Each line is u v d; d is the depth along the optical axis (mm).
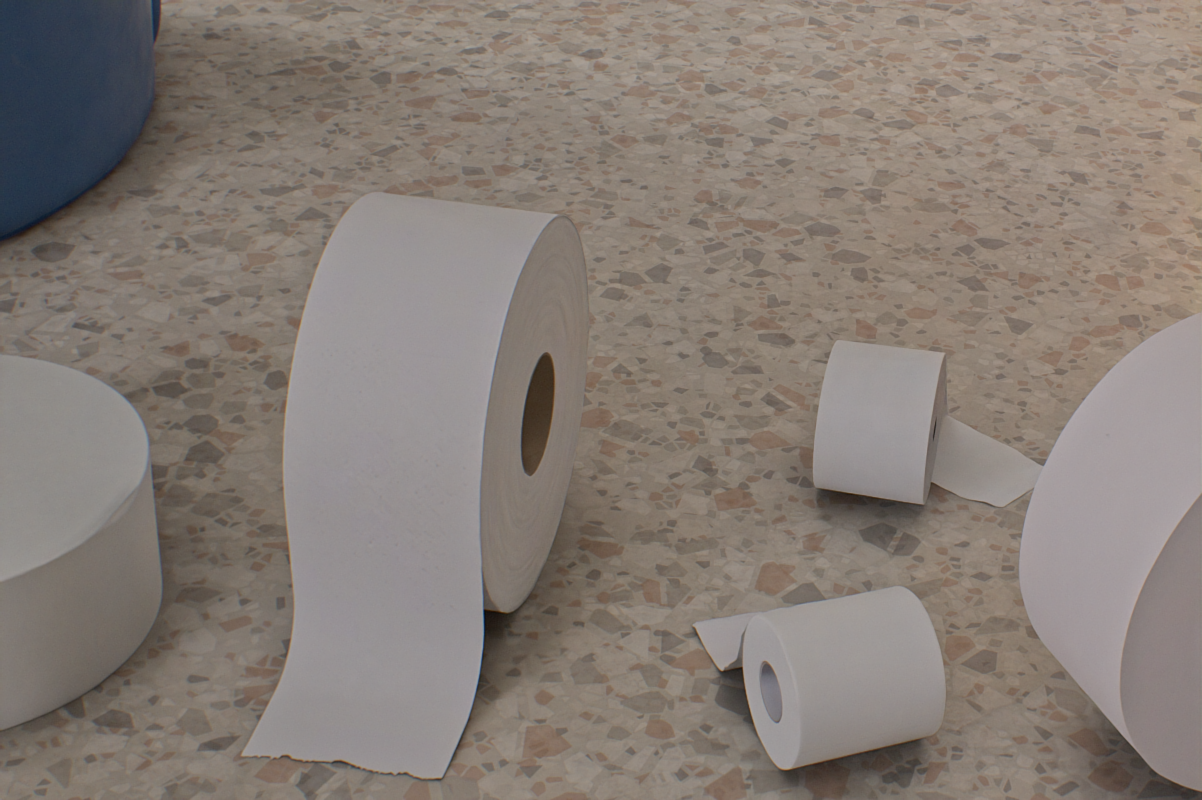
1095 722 1108
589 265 1479
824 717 1025
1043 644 1160
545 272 1106
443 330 1040
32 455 1092
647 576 1185
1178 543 955
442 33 1799
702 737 1076
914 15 1908
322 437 1038
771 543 1220
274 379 1326
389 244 1069
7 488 1066
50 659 1040
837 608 1053
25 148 1427
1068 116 1748
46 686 1044
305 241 1478
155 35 1685
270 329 1376
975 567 1215
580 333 1201
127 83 1529
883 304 1463
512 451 1087
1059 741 1093
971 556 1224
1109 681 990
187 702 1067
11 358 1174
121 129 1530
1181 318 1477
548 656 1120
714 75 1766
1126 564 967
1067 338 1442
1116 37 1899
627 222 1536
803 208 1575
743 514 1242
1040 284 1503
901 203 1594
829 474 1232
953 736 1090
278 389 1317
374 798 1020
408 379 1034
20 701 1037
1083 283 1509
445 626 1077
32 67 1410
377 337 1040
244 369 1334
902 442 1215
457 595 1066
